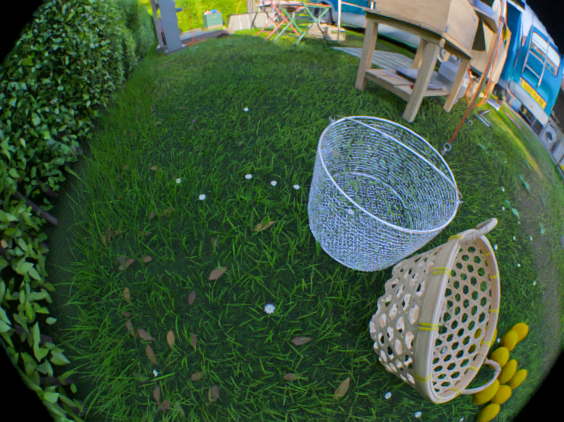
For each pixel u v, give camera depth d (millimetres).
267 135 552
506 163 578
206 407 185
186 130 592
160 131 583
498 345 172
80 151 585
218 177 470
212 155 518
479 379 135
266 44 1490
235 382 224
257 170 481
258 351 260
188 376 220
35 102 174
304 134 547
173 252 356
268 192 442
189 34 3824
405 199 415
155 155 532
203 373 228
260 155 484
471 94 886
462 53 497
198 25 4410
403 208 416
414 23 358
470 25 291
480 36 477
